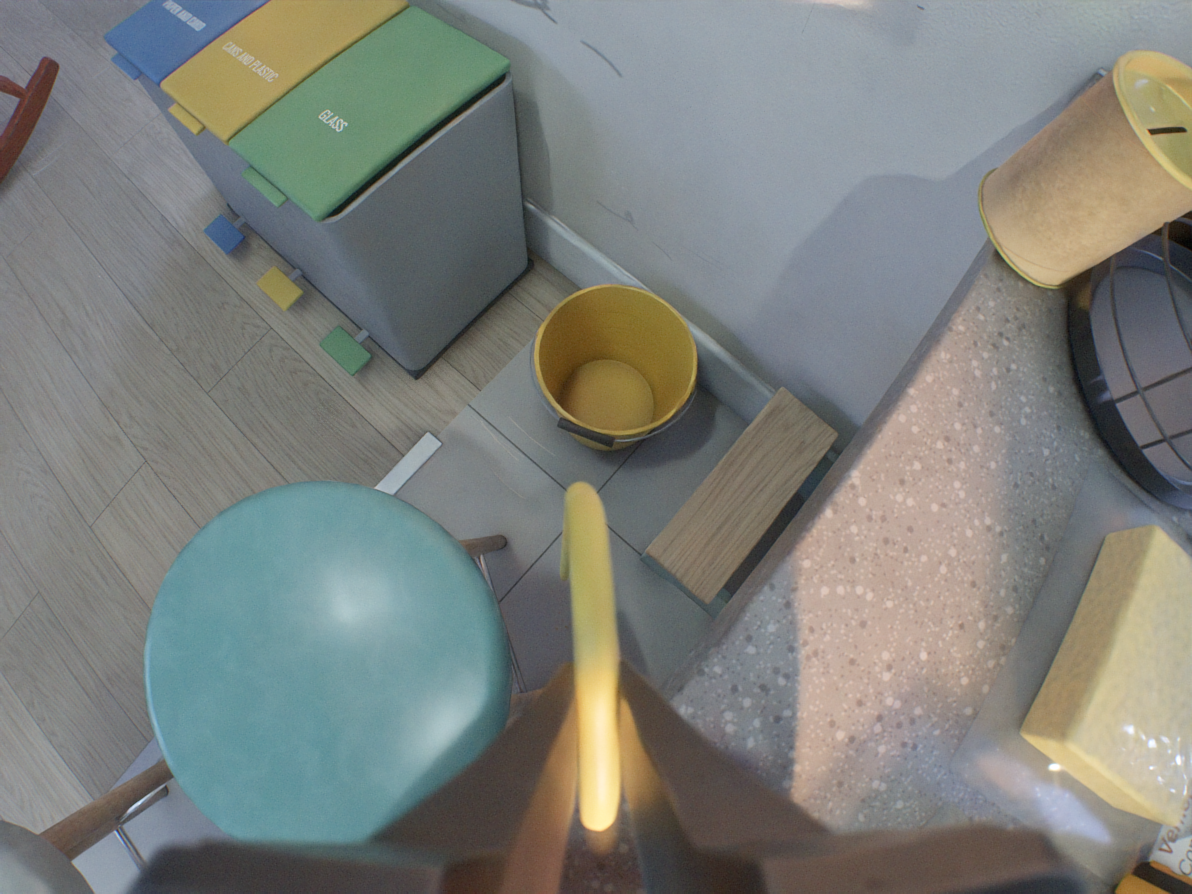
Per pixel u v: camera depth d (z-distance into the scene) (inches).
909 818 8.79
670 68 25.95
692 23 22.98
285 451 46.04
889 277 26.85
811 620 9.56
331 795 17.55
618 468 46.87
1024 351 10.98
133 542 43.61
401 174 29.51
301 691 18.31
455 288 42.64
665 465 47.09
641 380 48.52
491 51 30.29
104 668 40.99
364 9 31.04
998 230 11.04
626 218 38.75
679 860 2.69
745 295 36.35
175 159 52.68
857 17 17.94
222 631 18.61
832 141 23.19
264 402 46.93
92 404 46.20
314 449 46.19
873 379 33.57
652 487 46.63
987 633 9.60
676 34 24.03
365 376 47.81
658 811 3.10
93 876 36.81
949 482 10.23
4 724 39.11
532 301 49.97
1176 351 10.98
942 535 9.99
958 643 9.54
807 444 37.23
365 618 19.00
